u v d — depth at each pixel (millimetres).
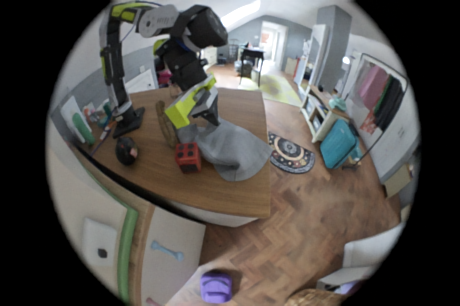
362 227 553
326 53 1104
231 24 2178
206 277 422
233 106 428
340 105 931
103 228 55
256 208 212
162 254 176
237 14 1745
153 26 80
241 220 305
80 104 291
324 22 755
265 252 634
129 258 79
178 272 231
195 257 460
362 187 913
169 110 132
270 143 1320
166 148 290
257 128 357
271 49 5740
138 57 790
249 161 264
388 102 326
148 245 137
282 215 831
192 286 396
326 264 438
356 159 990
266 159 285
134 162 252
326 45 1021
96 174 163
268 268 537
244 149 281
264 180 251
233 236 724
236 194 229
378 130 1067
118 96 236
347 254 391
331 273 337
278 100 2030
